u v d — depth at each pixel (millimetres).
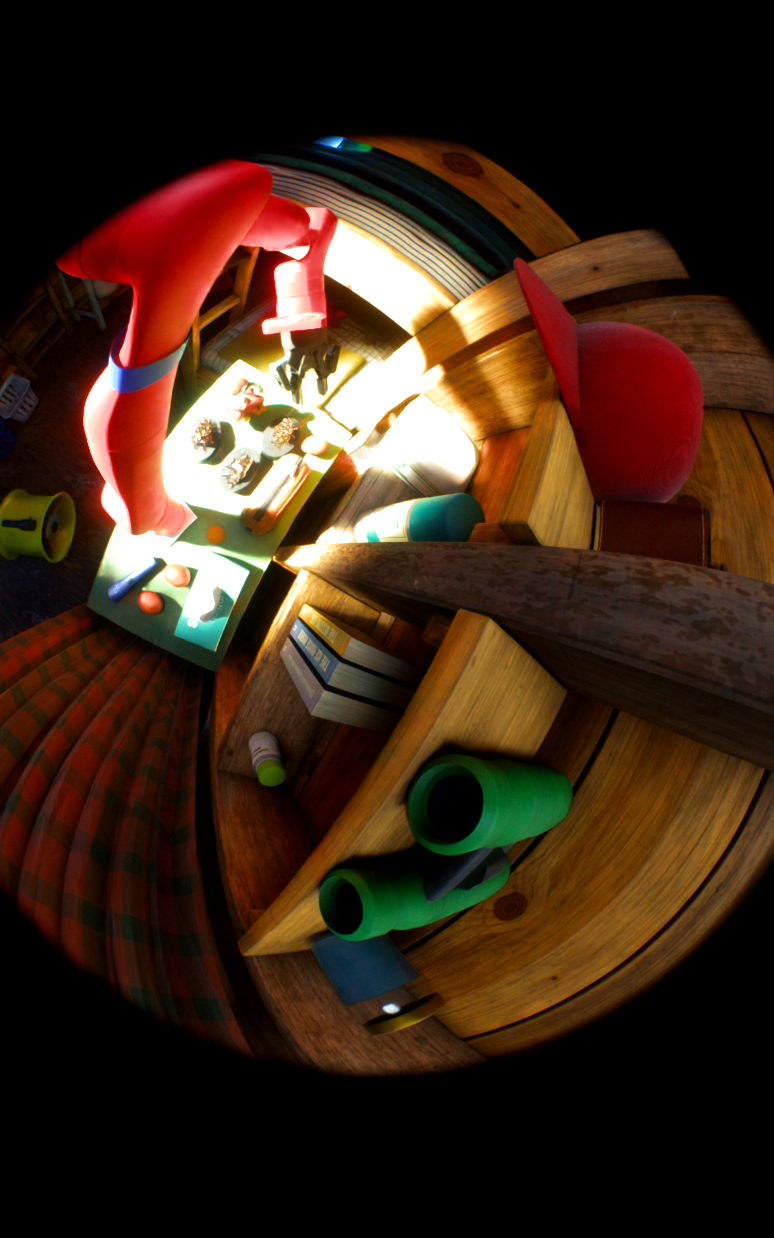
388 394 618
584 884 85
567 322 79
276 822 319
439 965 94
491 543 138
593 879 83
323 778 376
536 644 112
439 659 114
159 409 138
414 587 171
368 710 269
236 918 129
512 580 115
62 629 339
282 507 598
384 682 272
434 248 177
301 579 389
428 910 75
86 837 93
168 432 1017
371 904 67
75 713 228
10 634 582
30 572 669
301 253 203
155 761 304
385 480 413
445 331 351
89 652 390
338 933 59
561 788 116
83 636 424
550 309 73
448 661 110
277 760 338
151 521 314
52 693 215
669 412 65
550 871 113
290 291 183
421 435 348
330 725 430
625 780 114
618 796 112
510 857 145
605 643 71
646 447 91
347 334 921
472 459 406
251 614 1461
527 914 96
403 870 96
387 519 318
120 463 155
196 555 606
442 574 156
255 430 604
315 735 441
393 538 318
